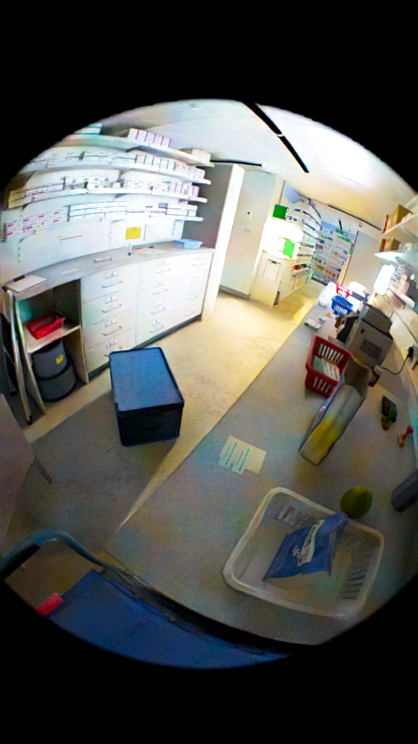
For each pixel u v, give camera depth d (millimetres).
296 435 528
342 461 484
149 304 1956
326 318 1232
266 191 2624
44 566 704
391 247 1183
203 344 2508
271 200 2681
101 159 905
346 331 972
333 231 5999
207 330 2756
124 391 1368
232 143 1442
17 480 744
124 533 305
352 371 450
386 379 854
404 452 529
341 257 6175
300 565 217
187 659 142
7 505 629
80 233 1382
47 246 1201
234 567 288
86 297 1354
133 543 296
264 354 2587
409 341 882
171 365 2151
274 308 3808
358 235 2374
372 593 213
